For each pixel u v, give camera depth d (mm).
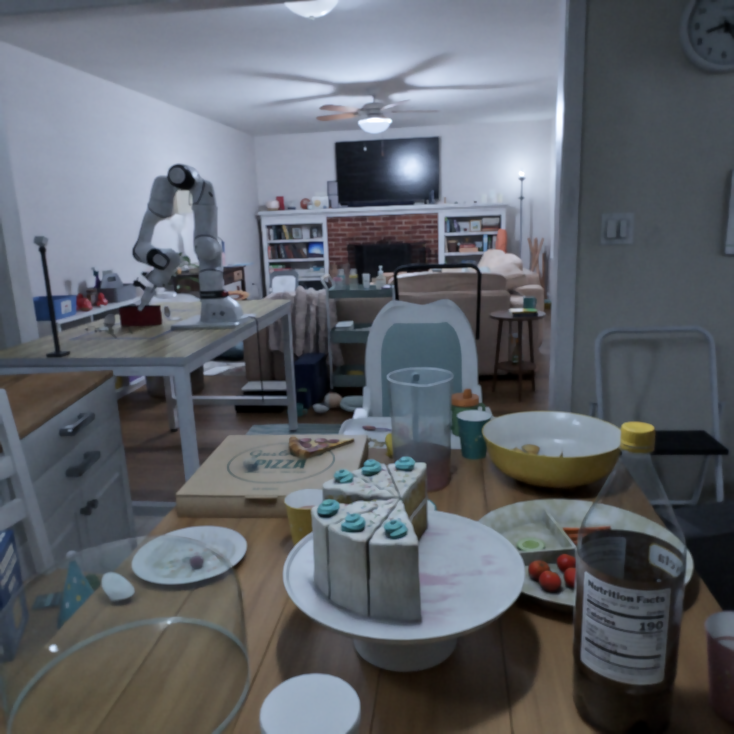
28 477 1554
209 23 3910
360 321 4849
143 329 2936
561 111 2348
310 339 4753
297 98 6509
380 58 4960
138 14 2539
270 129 8727
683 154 2313
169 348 2474
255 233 9382
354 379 4532
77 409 1966
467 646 817
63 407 1874
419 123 8699
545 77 5932
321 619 707
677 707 706
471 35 4405
